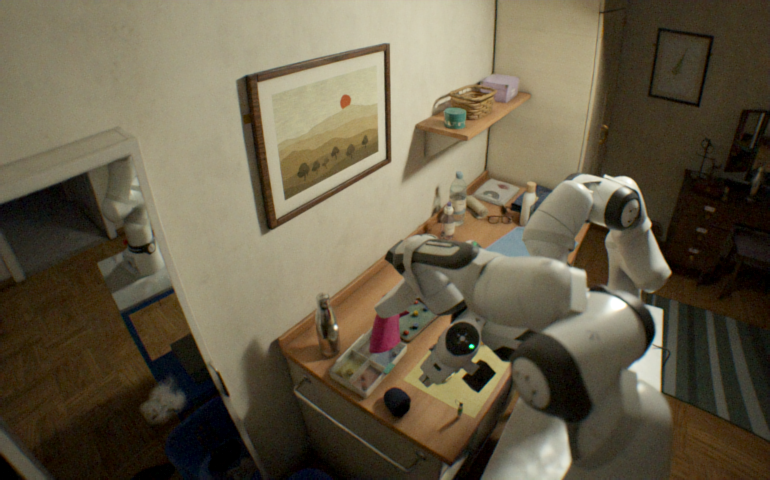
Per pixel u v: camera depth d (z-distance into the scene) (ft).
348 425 3.887
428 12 4.997
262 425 4.177
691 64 7.867
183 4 2.550
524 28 6.347
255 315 3.772
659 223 9.263
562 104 6.363
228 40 2.922
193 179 2.948
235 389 3.719
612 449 1.182
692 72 7.905
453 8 5.471
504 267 1.853
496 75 6.592
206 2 2.689
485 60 6.693
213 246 3.221
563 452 2.712
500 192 7.030
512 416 3.094
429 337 4.199
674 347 6.566
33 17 1.802
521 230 6.000
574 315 1.496
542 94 6.530
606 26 6.040
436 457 2.953
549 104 6.507
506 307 1.728
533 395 1.313
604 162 10.043
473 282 1.978
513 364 1.454
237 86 3.091
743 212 6.859
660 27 8.107
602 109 7.427
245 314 3.660
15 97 1.819
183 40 2.625
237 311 3.570
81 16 2.014
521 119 6.918
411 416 3.282
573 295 1.555
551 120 6.573
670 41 8.022
